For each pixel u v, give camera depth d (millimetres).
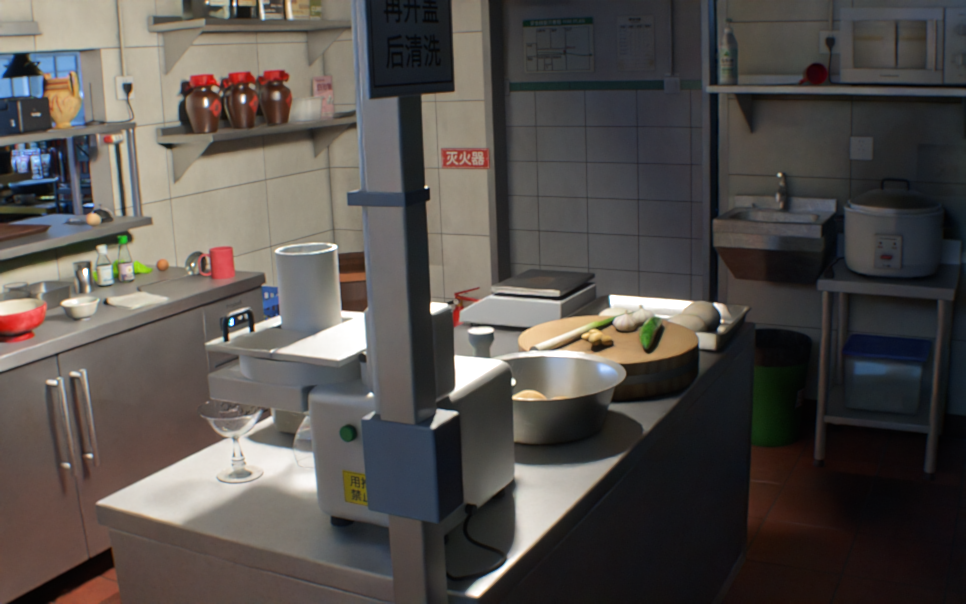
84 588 2961
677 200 5522
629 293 5782
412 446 1191
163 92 3894
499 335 2537
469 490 1462
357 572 1373
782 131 3898
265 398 1495
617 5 5406
